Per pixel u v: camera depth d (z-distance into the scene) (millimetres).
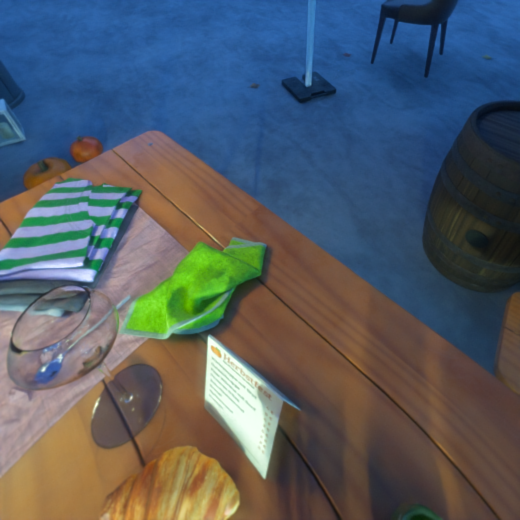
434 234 1410
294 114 2362
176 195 764
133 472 440
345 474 432
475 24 3527
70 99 2505
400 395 486
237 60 2956
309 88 2539
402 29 3437
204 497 402
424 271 1487
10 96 2401
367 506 420
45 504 439
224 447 448
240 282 591
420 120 2303
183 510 395
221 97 2523
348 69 2832
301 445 448
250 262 630
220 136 2184
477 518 425
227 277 586
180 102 2474
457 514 424
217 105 2446
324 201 1780
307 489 425
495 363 808
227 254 618
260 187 1855
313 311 573
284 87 2627
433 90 2583
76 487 441
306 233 1633
